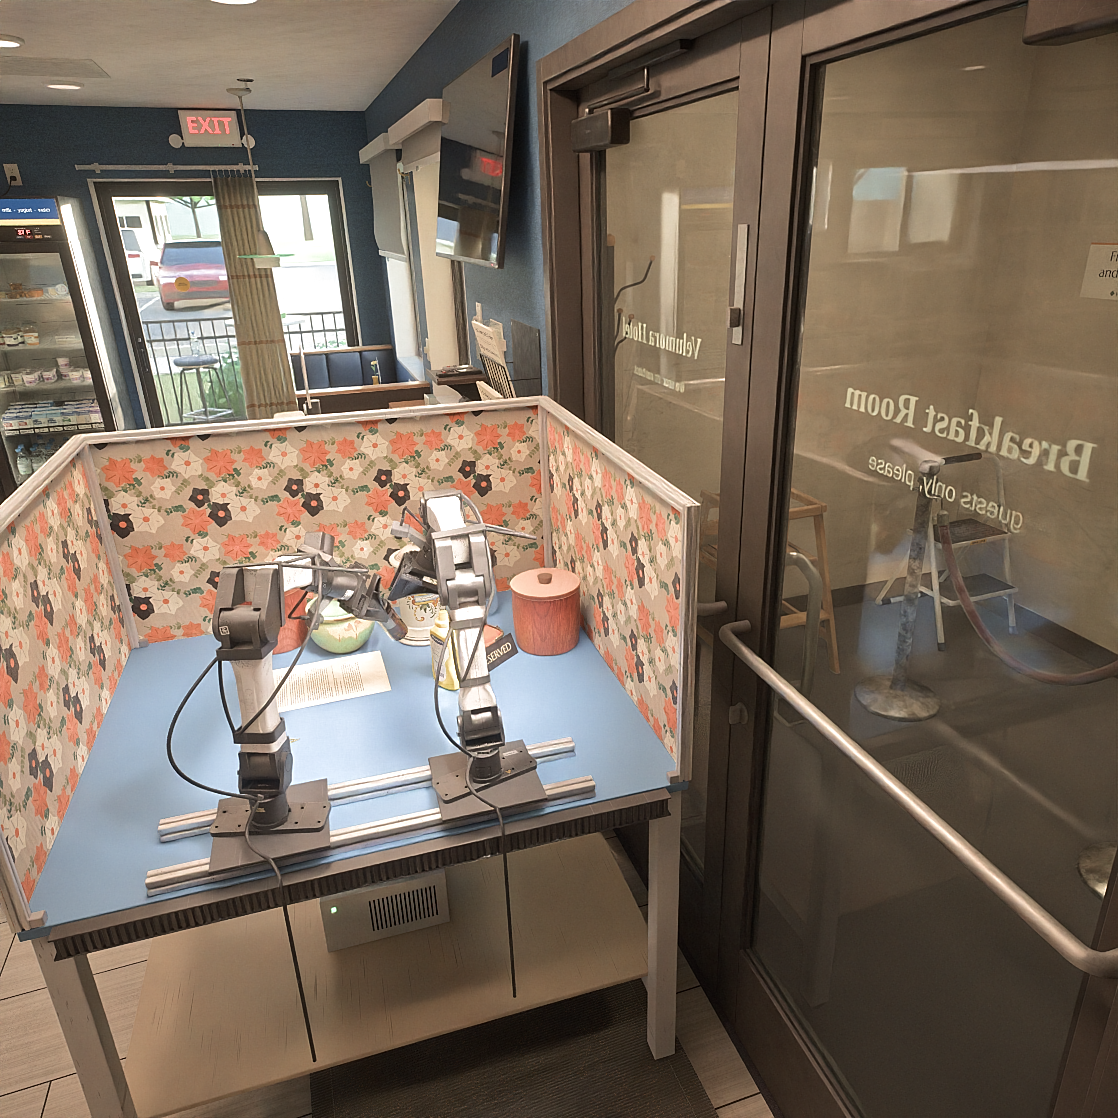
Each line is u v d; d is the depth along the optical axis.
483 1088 1.893
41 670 1.587
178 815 1.591
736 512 1.610
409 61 3.723
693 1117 1.821
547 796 1.567
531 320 2.491
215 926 2.051
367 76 4.142
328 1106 1.868
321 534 1.698
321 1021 1.800
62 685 1.684
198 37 3.205
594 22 1.732
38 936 1.356
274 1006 1.839
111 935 1.363
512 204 2.503
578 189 2.157
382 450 2.237
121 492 2.090
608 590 1.977
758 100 1.345
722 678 1.777
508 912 1.546
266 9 2.800
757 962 1.858
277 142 5.370
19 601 1.530
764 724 1.665
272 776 1.459
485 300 3.017
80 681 1.792
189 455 2.103
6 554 1.503
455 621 1.513
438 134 3.169
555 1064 1.940
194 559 2.200
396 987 1.871
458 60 2.873
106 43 3.292
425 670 2.067
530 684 1.991
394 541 2.339
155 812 1.601
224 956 1.967
